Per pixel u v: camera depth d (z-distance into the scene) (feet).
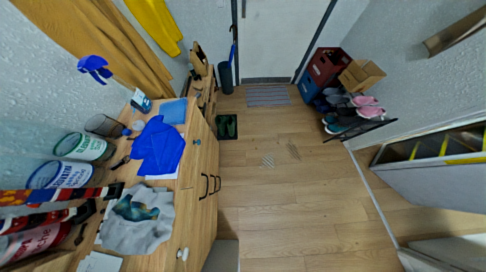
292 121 4.661
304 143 4.157
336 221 2.931
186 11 3.079
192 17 3.216
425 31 2.028
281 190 3.414
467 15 1.554
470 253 2.024
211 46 4.030
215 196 2.881
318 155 3.904
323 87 3.986
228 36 3.750
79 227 0.950
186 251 1.058
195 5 2.973
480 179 1.818
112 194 1.036
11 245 0.638
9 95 0.777
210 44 3.963
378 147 3.930
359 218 2.927
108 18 1.248
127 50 1.410
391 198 3.110
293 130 4.450
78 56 1.184
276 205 3.218
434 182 2.357
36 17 0.895
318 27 3.500
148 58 1.792
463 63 1.665
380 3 2.686
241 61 4.635
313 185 3.432
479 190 1.881
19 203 0.550
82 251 0.864
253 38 3.831
